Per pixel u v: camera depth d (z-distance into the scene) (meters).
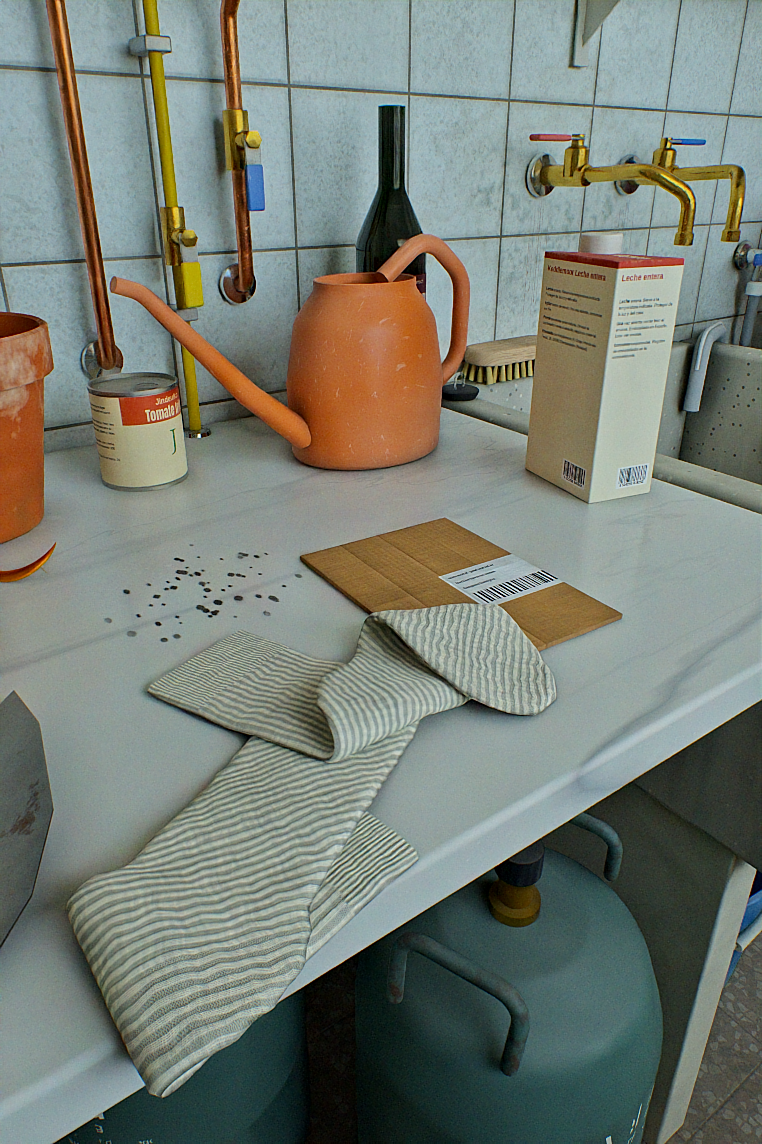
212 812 0.324
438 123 0.896
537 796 0.345
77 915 0.269
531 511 0.633
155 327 0.792
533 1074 0.642
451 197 0.942
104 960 0.253
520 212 1.012
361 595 0.499
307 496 0.662
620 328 0.589
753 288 1.299
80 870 0.307
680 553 0.563
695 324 1.315
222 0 0.690
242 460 0.745
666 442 1.293
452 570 0.530
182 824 0.317
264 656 0.432
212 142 0.760
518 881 0.692
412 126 0.879
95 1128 0.723
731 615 0.484
